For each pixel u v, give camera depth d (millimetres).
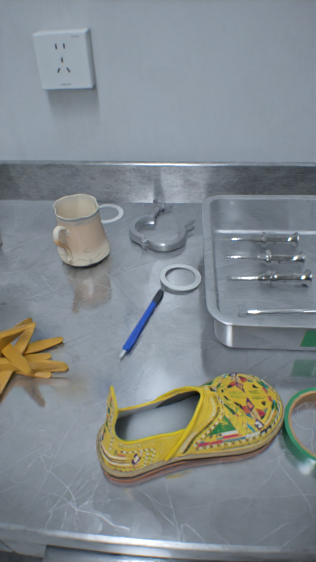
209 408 376
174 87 655
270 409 402
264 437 392
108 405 353
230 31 589
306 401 443
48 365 473
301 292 567
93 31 607
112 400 338
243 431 384
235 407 387
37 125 721
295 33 579
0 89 681
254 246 648
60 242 566
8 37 620
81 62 609
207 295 482
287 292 568
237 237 668
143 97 671
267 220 662
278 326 444
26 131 731
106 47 622
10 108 703
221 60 620
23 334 511
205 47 609
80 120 708
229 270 607
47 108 698
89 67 614
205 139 711
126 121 702
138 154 742
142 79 651
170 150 731
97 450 395
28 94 684
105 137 725
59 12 590
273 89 642
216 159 735
